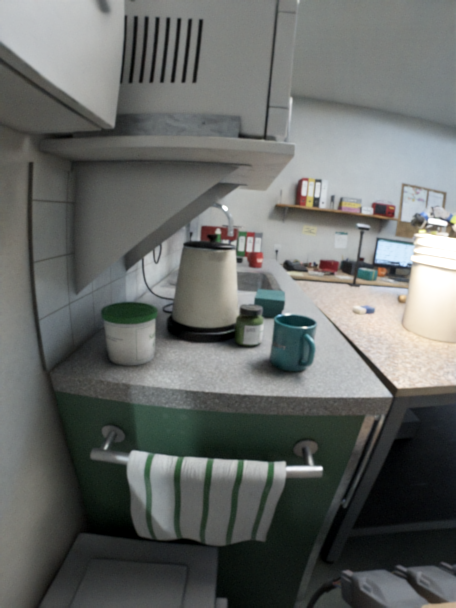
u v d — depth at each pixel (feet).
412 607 1.086
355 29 5.192
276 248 10.501
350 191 9.994
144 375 1.586
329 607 2.365
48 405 1.505
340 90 8.158
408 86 7.139
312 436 1.587
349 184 9.927
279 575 2.043
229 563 1.983
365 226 5.532
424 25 4.892
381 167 9.749
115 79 1.016
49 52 0.642
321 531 1.977
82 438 1.595
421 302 3.105
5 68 0.595
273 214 10.207
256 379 1.661
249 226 10.311
